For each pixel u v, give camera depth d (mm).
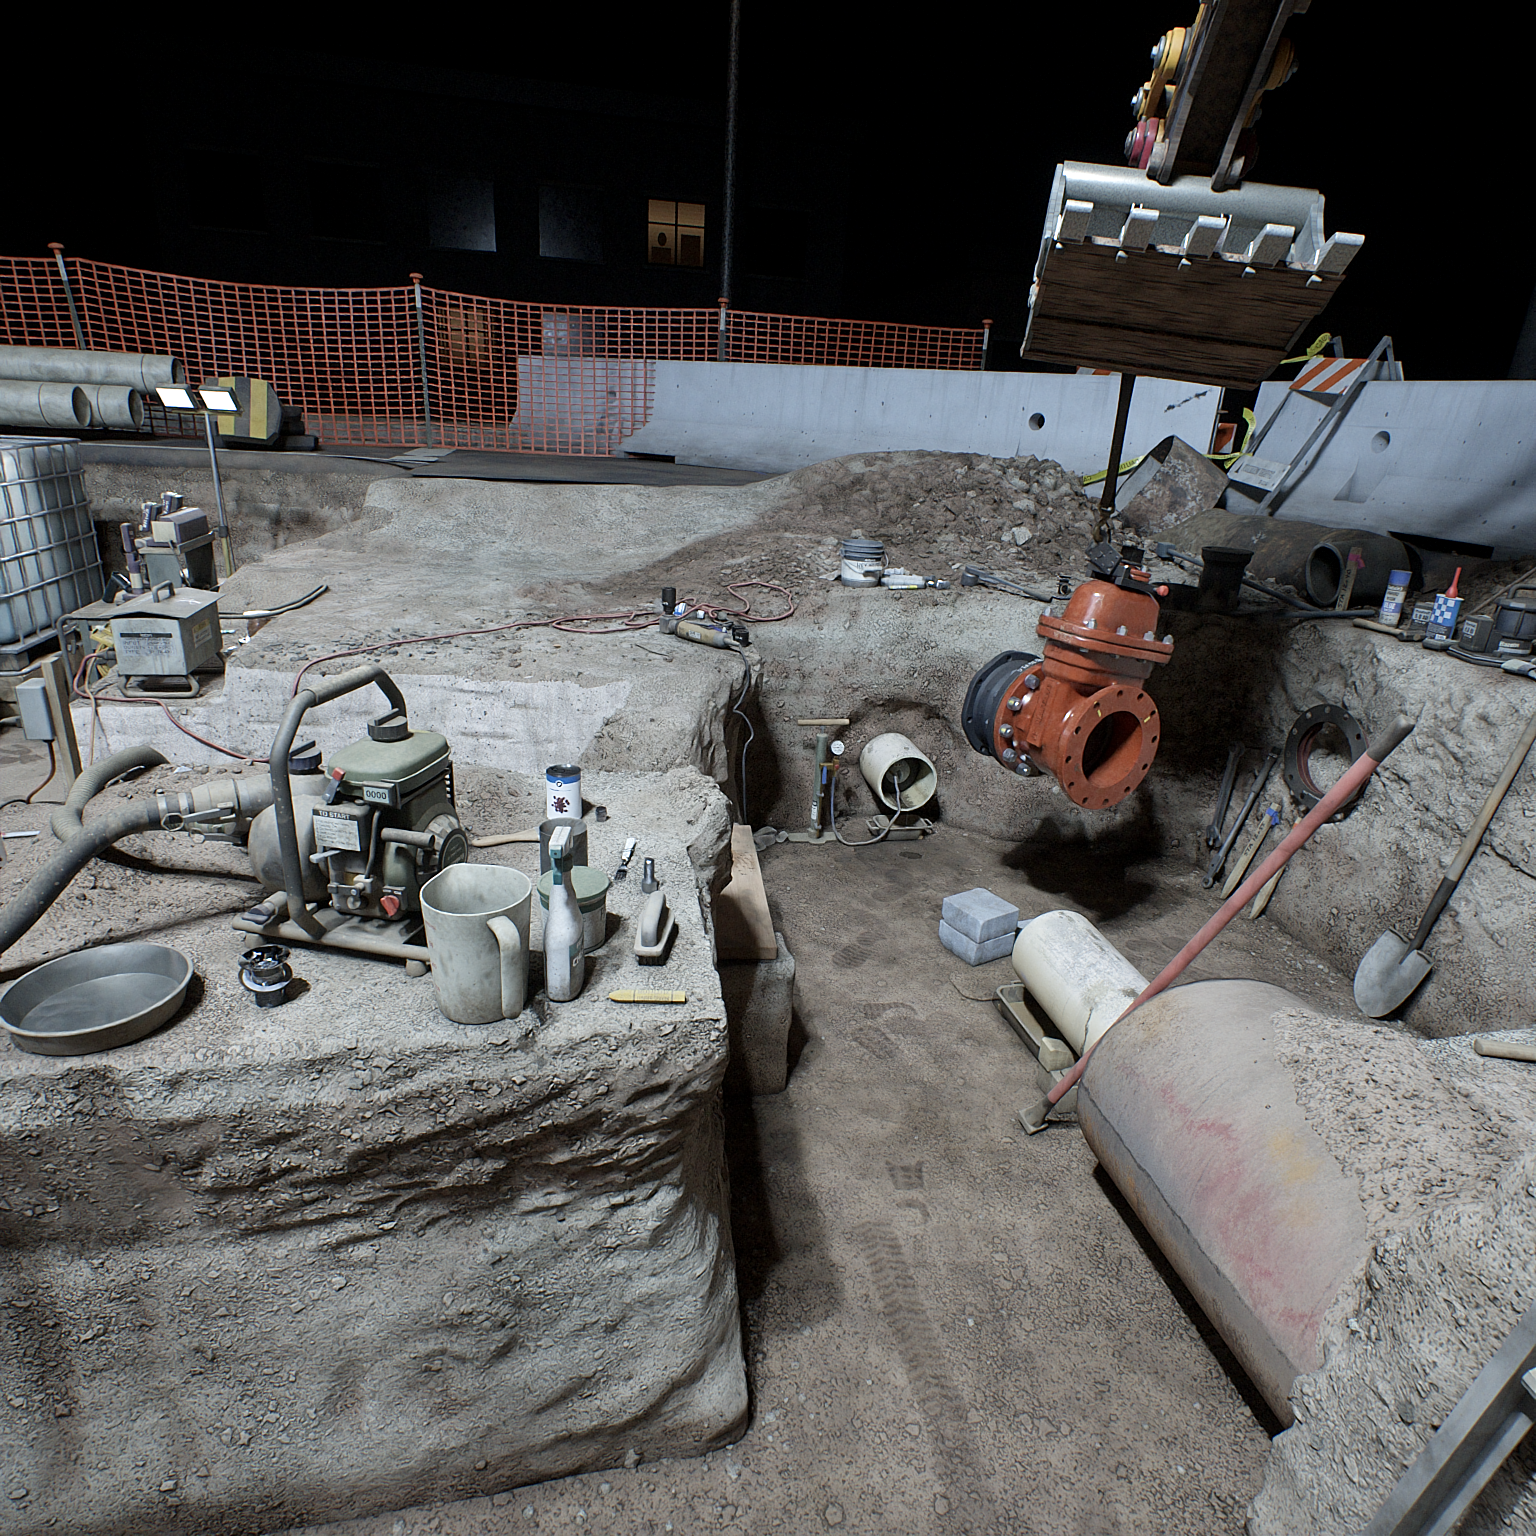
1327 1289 1601
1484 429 4781
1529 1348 1039
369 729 1536
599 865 1952
